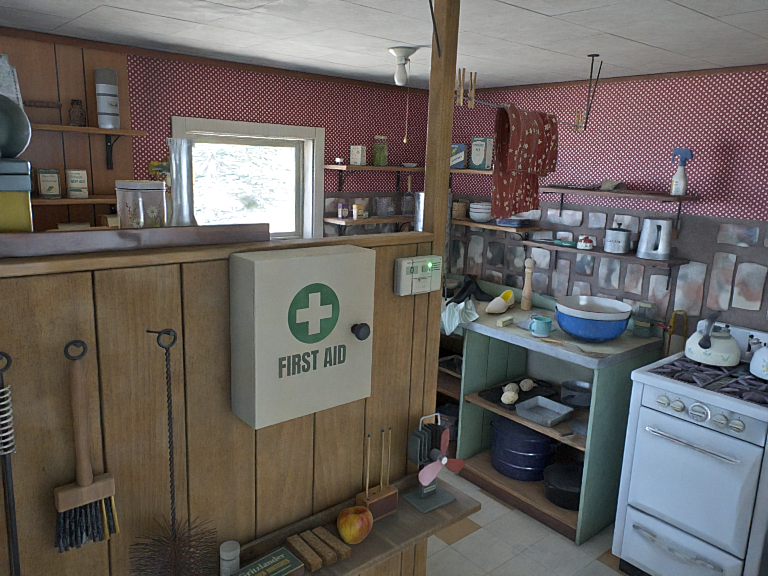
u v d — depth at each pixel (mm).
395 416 1410
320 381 1126
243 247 1068
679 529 2359
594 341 2809
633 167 2976
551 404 3087
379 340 1330
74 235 929
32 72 2434
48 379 907
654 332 2959
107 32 2348
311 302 1078
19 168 892
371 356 1198
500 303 3309
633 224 2996
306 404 1114
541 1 1635
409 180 3688
